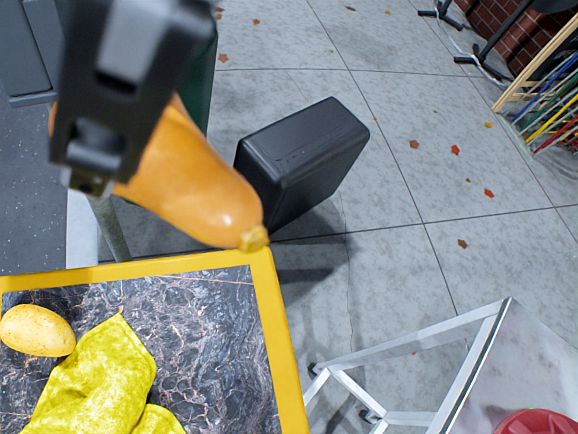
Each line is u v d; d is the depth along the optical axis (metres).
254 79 2.094
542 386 0.417
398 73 2.243
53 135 0.081
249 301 0.496
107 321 0.471
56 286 0.493
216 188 0.134
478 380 0.419
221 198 0.133
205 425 0.425
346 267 1.594
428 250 1.653
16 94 0.479
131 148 0.084
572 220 1.796
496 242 1.698
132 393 0.401
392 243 1.659
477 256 1.654
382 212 1.732
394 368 1.404
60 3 0.393
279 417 0.432
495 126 2.099
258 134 1.249
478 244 1.685
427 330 0.678
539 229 1.753
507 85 2.318
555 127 2.098
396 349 0.783
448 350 1.441
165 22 0.055
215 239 0.139
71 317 0.474
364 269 1.594
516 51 2.358
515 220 1.769
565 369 0.428
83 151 0.090
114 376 0.403
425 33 2.525
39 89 0.480
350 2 2.630
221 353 0.464
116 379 0.400
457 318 0.591
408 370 1.401
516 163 1.964
